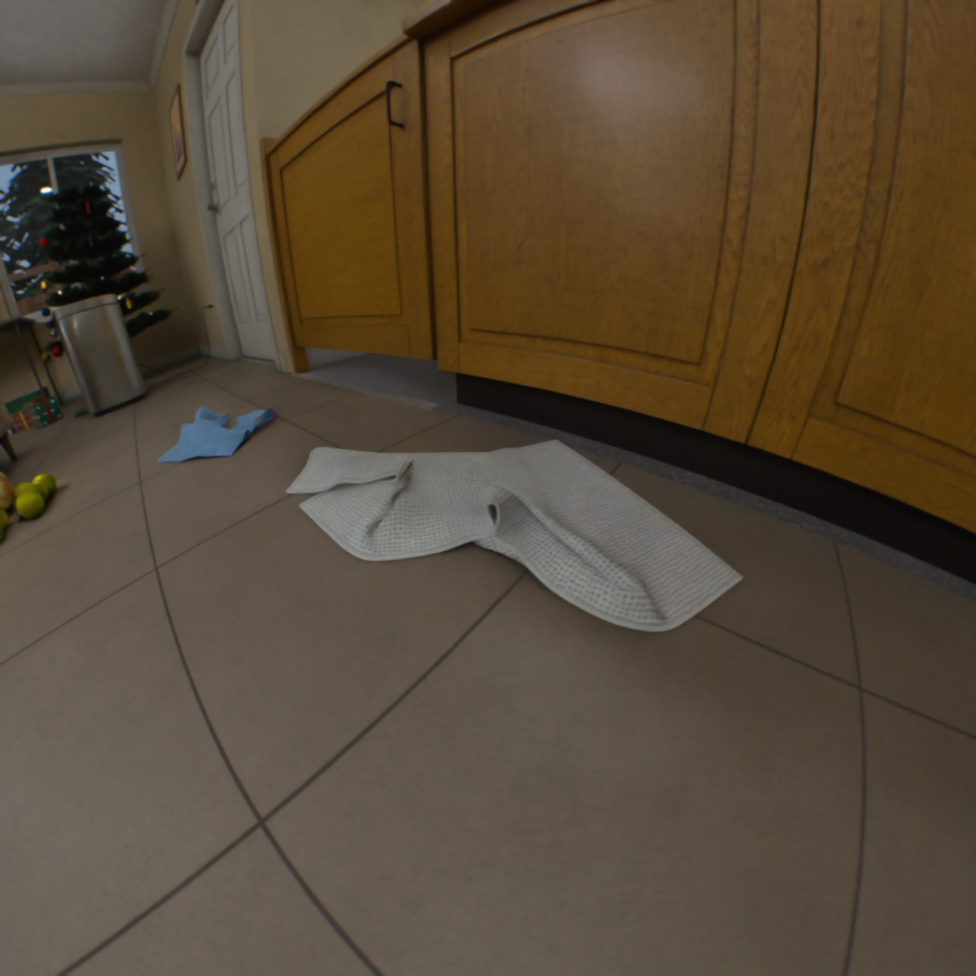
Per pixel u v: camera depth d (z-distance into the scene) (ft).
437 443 2.276
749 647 0.933
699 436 1.799
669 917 0.388
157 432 2.858
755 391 1.381
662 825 0.559
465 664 0.978
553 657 0.989
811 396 1.206
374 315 2.944
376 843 0.557
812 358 1.137
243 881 0.434
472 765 0.726
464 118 1.528
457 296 2.269
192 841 0.476
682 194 1.164
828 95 0.563
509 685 0.917
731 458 1.720
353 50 2.723
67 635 0.879
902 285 0.748
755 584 1.159
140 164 5.017
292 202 2.914
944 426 0.812
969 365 0.657
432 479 1.799
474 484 1.738
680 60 0.806
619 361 1.809
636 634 1.036
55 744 0.543
